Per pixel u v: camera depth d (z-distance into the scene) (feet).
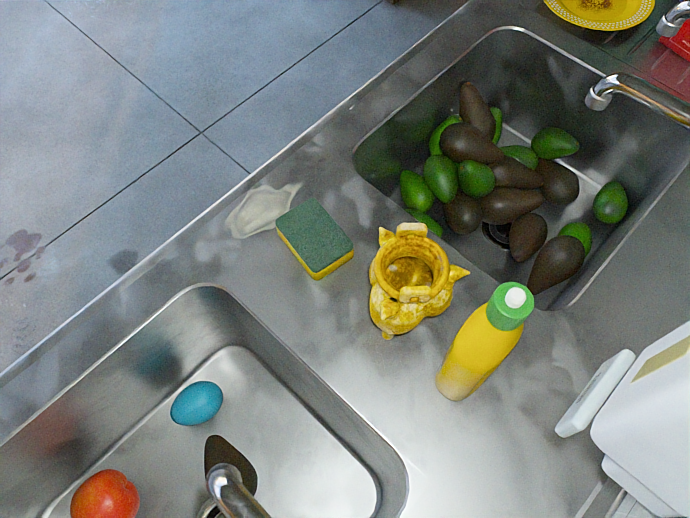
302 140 2.600
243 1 7.361
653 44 2.928
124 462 2.556
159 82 6.673
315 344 2.133
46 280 5.429
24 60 6.860
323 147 2.586
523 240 2.849
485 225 3.145
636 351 2.113
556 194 3.067
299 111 6.446
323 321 2.177
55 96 6.574
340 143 2.597
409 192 3.075
